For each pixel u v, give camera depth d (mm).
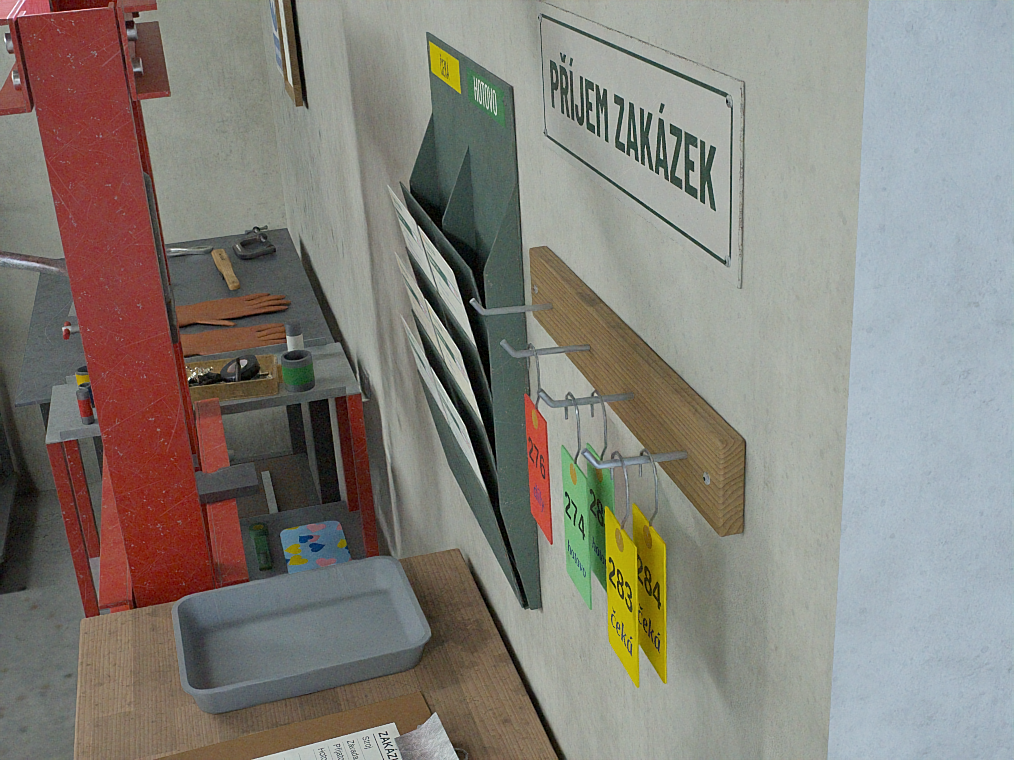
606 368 892
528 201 1085
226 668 1433
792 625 693
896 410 600
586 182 921
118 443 1556
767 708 746
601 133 862
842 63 547
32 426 3787
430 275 1318
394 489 2289
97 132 1413
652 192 787
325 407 2628
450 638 1466
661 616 779
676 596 874
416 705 1353
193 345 2627
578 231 959
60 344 2695
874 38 525
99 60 1385
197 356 2441
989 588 660
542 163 1024
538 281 1032
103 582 1674
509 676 1395
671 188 755
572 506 871
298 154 3064
